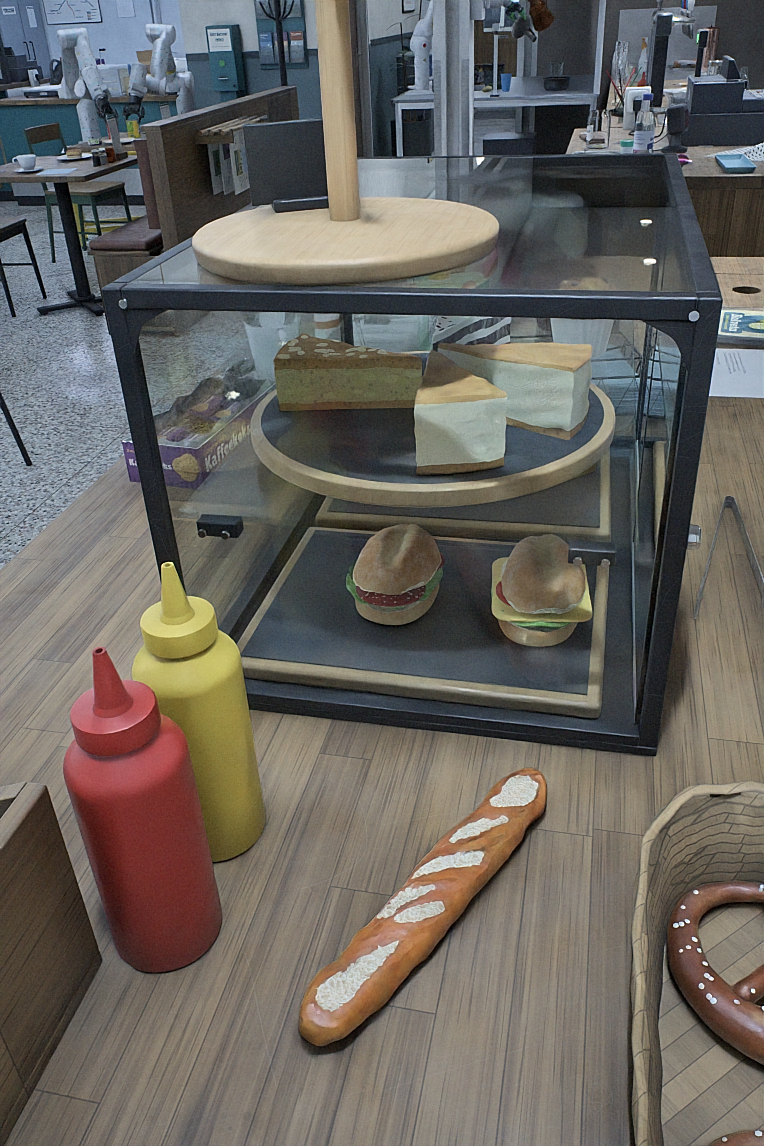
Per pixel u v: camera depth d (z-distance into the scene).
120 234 4.658
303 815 0.663
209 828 0.610
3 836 0.459
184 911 0.539
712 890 0.567
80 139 7.808
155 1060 0.512
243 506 1.079
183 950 0.553
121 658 0.834
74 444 3.585
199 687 0.553
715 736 0.715
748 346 1.482
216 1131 0.478
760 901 0.565
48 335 4.835
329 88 0.605
